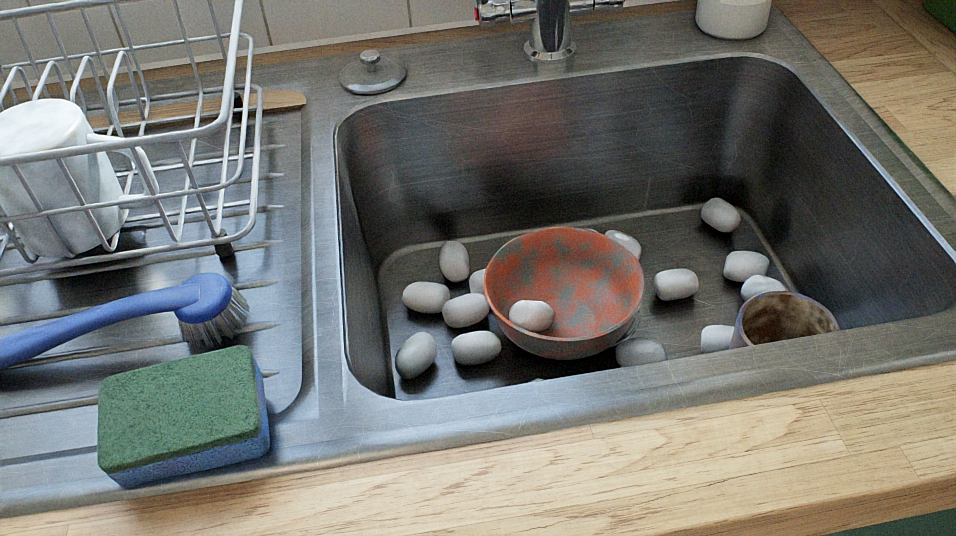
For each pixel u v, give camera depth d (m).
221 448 0.474
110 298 0.611
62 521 0.471
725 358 0.530
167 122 0.777
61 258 0.648
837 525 0.475
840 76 0.764
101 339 0.581
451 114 0.802
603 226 0.905
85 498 0.478
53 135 0.563
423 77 0.805
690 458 0.480
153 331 0.584
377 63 0.814
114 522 0.469
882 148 0.683
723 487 0.465
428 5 0.862
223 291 0.555
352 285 0.647
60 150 0.533
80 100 0.813
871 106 0.733
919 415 0.492
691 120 0.850
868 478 0.463
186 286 0.560
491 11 0.777
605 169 0.873
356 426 0.507
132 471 0.468
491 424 0.501
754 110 0.839
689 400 0.506
